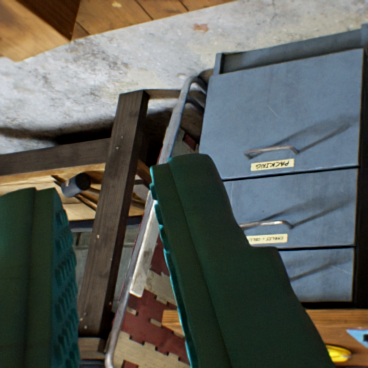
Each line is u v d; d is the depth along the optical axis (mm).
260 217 1664
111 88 2224
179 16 1845
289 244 1598
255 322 85
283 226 1624
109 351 1857
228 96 1861
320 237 1567
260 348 80
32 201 120
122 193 2066
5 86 2304
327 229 1567
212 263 96
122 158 2123
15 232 112
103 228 2047
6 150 2761
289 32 1843
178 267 98
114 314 1973
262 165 1720
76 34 410
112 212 2055
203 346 84
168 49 1988
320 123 1688
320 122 1689
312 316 1468
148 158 2652
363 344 1535
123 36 1960
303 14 1770
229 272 94
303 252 1573
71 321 105
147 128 2435
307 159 1665
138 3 377
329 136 1661
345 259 1518
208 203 112
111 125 2451
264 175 1718
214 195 114
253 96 1820
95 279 1985
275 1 1739
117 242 2014
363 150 1631
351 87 1686
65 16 363
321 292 1514
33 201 121
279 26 1826
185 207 111
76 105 2355
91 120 2438
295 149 1669
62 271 109
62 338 95
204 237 102
